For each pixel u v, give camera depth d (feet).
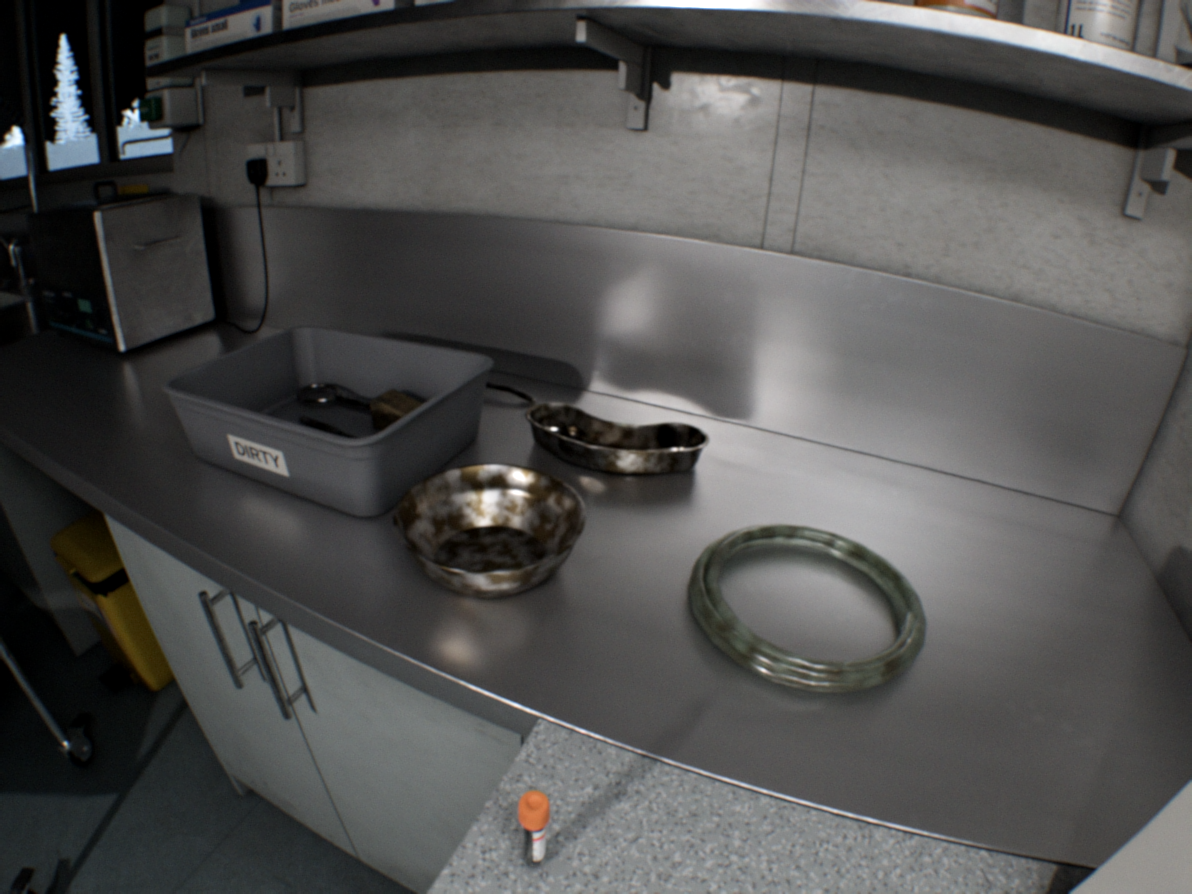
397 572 1.909
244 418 2.107
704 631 1.758
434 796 2.272
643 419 3.047
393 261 3.479
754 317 2.806
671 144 2.653
